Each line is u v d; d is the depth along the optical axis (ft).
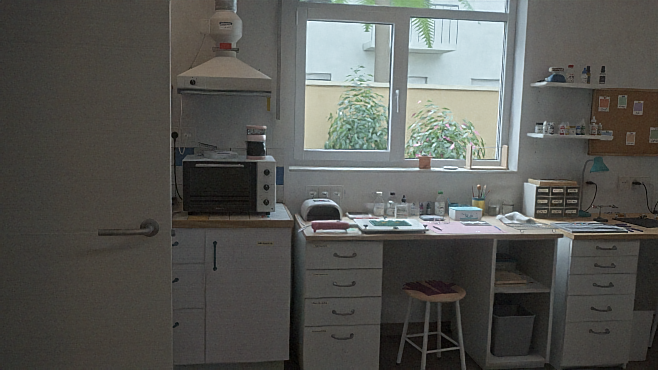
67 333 5.468
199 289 9.651
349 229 10.021
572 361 10.517
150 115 5.366
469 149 11.998
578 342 10.488
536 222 11.366
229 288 9.727
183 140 10.944
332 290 9.772
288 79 11.135
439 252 12.046
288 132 11.260
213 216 9.819
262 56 11.007
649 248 12.797
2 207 5.225
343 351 9.937
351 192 11.600
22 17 5.065
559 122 12.101
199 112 10.955
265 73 11.054
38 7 5.079
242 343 9.879
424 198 11.851
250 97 11.066
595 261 10.339
